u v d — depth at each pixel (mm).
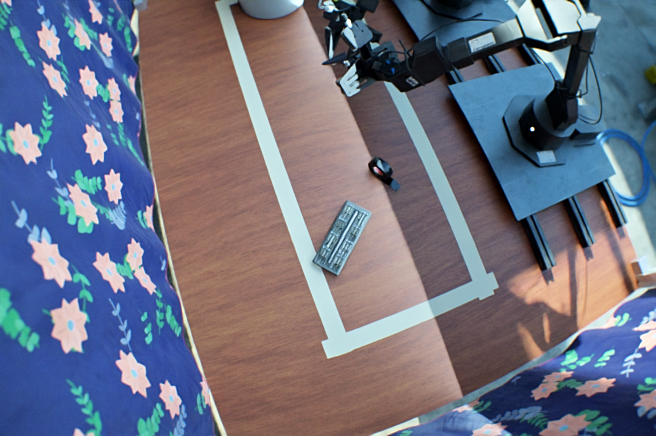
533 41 461
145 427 420
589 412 392
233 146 841
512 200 759
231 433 663
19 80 364
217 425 1433
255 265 764
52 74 471
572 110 637
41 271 339
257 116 863
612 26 2094
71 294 386
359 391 689
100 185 586
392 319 729
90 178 554
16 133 366
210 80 898
